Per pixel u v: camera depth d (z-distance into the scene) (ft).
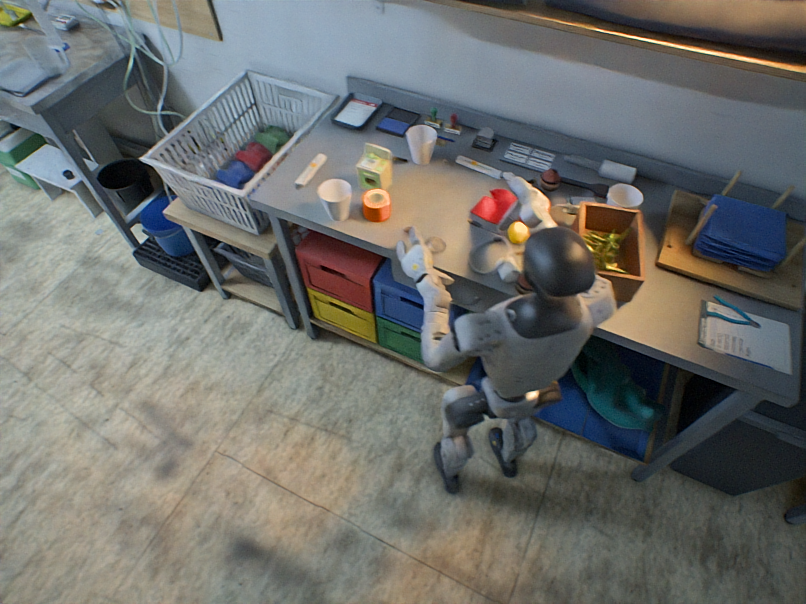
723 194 4.572
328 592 5.601
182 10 6.321
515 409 4.220
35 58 6.175
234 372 7.188
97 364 7.299
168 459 6.487
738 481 5.734
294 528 5.988
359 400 6.912
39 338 7.569
